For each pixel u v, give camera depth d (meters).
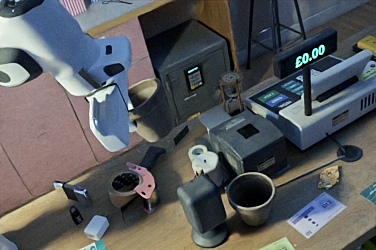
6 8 0.650
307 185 1.182
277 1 3.234
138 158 1.389
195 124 1.459
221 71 2.750
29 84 2.193
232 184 1.108
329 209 1.111
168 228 1.165
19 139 2.307
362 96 1.271
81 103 2.381
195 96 2.745
